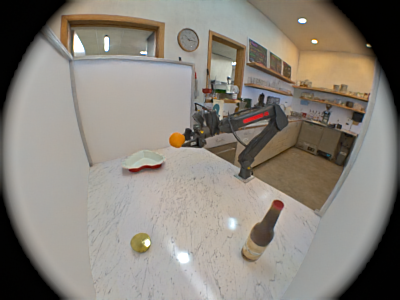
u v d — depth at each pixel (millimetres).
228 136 1590
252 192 621
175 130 1070
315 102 3276
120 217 445
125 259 310
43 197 185
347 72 2296
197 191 617
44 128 242
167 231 418
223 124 595
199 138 540
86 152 702
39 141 212
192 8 1244
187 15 1260
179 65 876
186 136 635
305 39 2389
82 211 390
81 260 234
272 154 2699
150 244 352
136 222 436
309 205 1560
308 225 426
